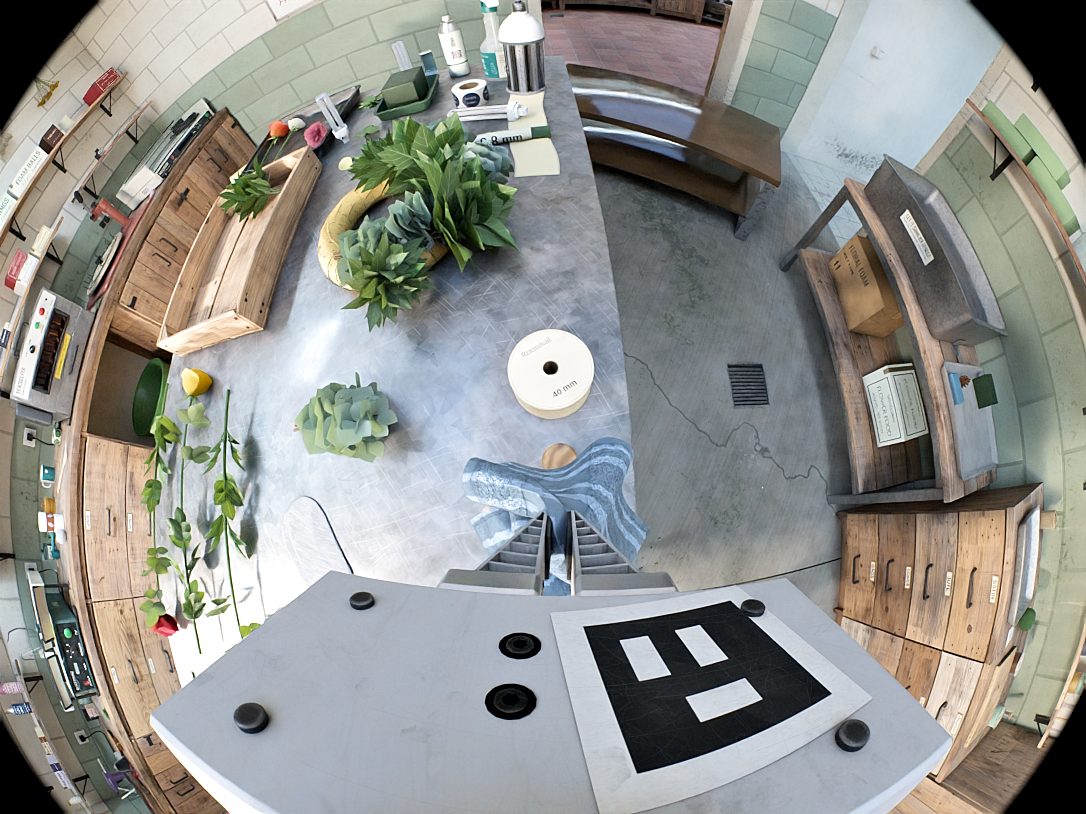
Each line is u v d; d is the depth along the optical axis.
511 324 0.421
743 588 0.073
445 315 0.431
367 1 0.665
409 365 0.422
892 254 0.662
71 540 0.448
